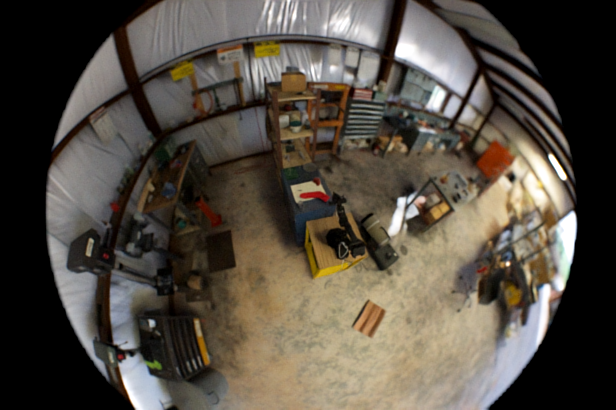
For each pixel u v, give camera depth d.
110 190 0.722
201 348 0.961
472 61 1.419
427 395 0.669
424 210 2.282
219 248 1.914
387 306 1.615
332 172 2.879
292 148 1.735
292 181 1.482
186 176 1.951
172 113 1.545
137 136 1.139
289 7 0.871
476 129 4.574
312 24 1.185
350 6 0.911
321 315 1.562
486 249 1.912
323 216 1.479
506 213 2.855
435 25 0.910
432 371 0.929
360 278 1.835
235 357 1.143
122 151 0.879
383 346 1.306
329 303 1.649
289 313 1.555
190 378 0.582
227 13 0.690
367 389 0.951
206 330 1.270
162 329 0.651
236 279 1.719
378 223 1.866
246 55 1.377
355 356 1.255
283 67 1.733
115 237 0.664
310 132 1.378
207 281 1.562
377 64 1.801
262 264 1.869
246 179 2.664
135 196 1.172
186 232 1.824
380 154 3.396
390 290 1.737
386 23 1.151
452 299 1.562
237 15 0.776
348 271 1.886
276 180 2.681
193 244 1.898
